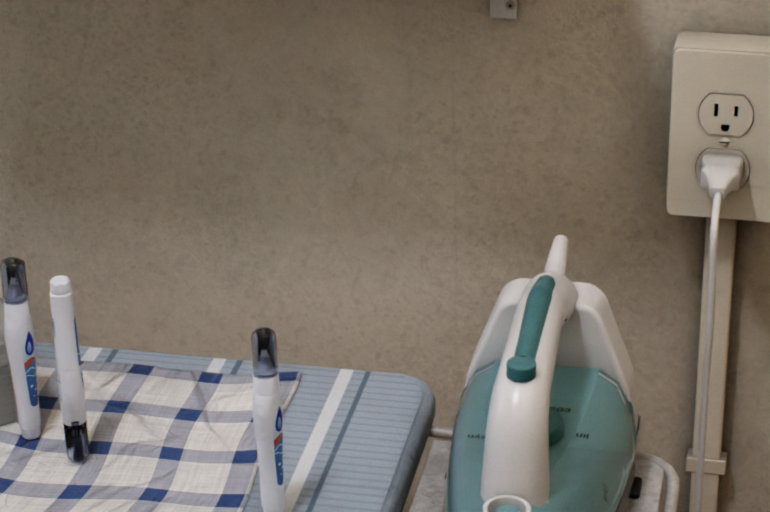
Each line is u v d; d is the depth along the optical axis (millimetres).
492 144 1305
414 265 1360
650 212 1300
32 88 1368
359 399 1287
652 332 1340
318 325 1401
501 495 1066
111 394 1298
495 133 1301
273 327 1411
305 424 1259
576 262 1330
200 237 1391
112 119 1364
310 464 1216
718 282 1296
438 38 1279
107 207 1398
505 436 1062
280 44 1308
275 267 1387
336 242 1367
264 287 1397
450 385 1398
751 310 1315
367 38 1291
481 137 1304
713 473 1362
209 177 1367
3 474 1211
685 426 1367
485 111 1295
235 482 1197
